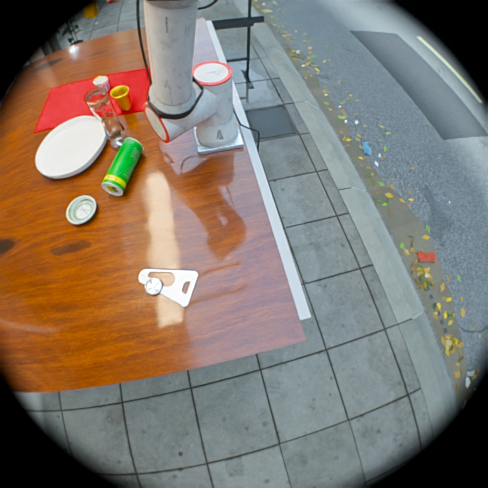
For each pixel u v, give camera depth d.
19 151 0.818
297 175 1.848
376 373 1.306
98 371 0.542
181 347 0.571
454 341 1.469
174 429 1.186
